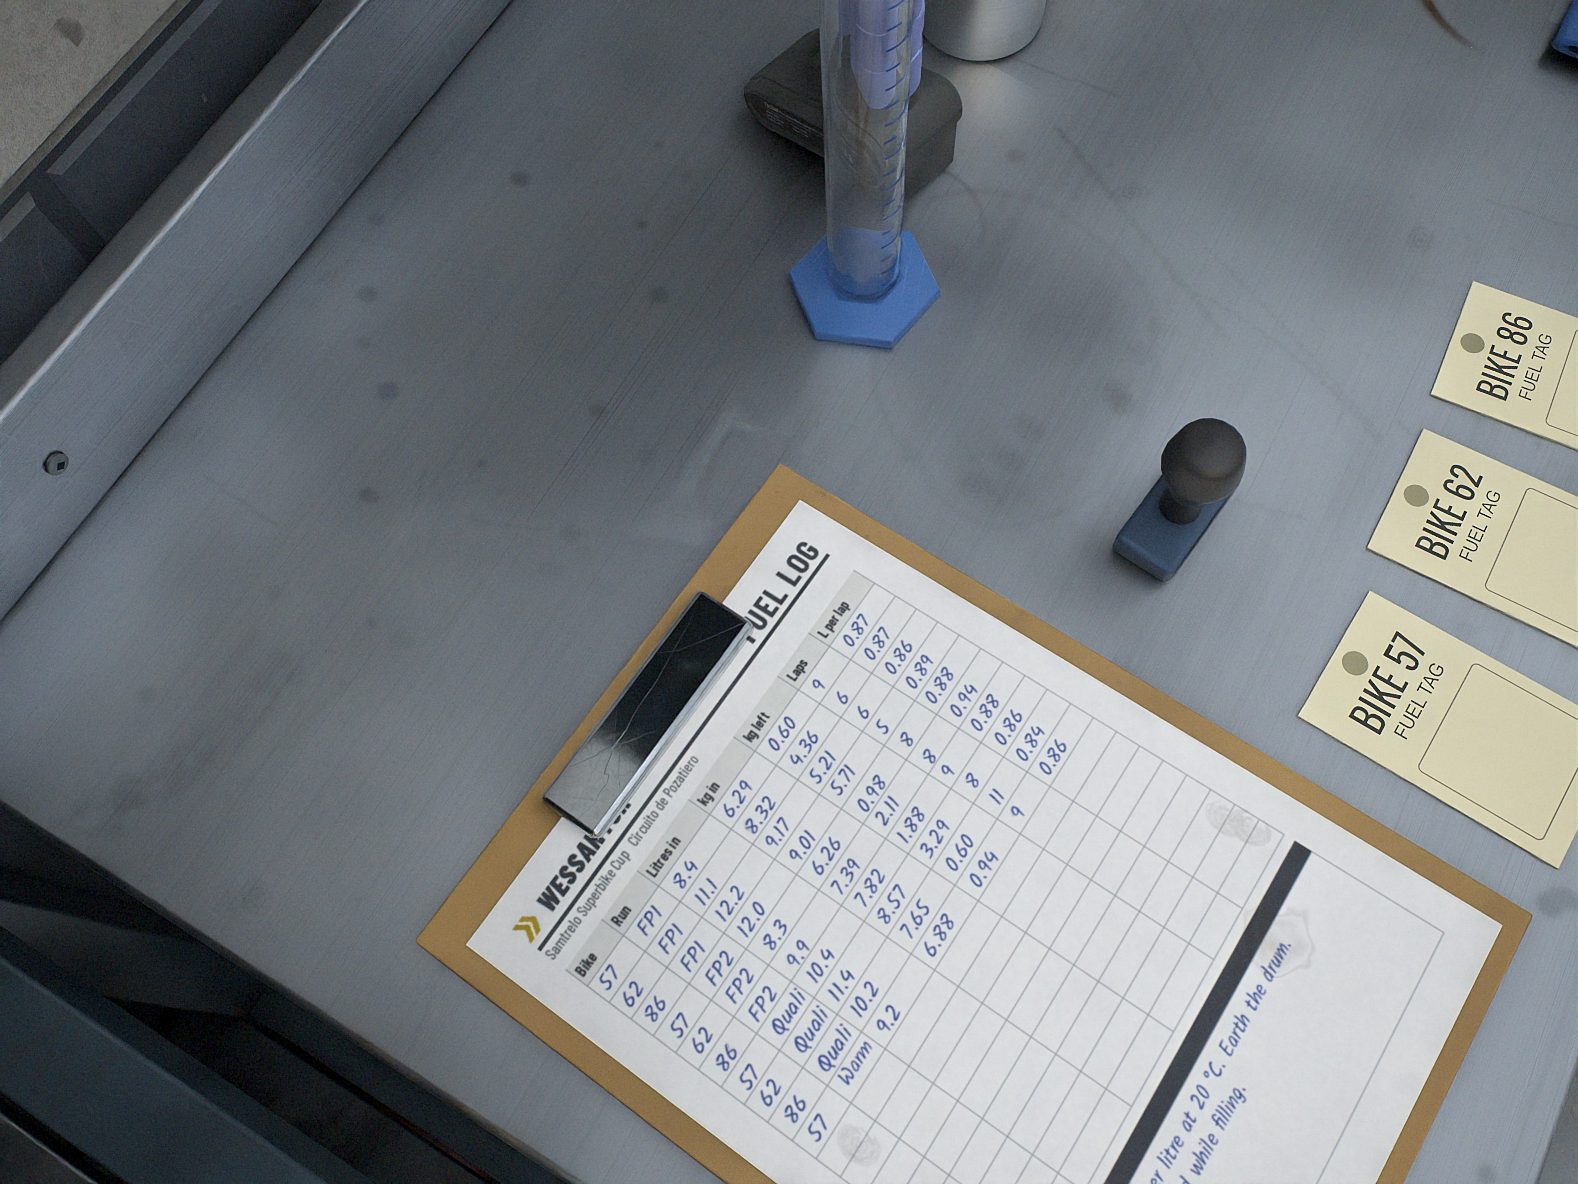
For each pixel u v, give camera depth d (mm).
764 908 463
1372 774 475
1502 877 459
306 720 502
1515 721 478
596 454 539
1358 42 600
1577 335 536
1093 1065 438
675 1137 437
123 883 483
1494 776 471
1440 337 540
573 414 547
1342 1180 422
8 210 480
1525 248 554
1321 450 524
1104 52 604
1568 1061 436
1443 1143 429
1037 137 588
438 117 609
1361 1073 434
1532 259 552
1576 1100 1248
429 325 567
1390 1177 422
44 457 504
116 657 516
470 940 464
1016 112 594
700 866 469
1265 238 563
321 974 467
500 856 475
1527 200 563
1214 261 559
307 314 572
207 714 505
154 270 510
